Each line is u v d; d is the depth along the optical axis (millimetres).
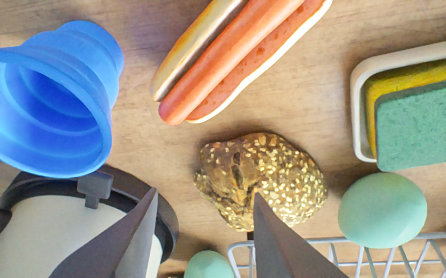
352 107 217
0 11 201
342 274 113
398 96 184
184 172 293
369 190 245
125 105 245
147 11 195
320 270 115
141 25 201
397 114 190
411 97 182
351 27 193
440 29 191
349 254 370
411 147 207
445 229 325
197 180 277
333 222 330
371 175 259
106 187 249
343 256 374
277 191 244
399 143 205
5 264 236
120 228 132
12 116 185
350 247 360
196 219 343
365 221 242
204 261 345
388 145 207
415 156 212
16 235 252
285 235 136
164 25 200
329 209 315
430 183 281
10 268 232
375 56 199
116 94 195
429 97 181
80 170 180
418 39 195
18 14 202
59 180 290
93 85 157
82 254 114
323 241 311
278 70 216
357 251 365
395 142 205
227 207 264
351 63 209
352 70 212
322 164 274
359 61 208
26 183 285
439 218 313
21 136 187
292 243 130
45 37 168
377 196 239
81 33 186
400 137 202
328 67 212
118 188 282
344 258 377
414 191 235
